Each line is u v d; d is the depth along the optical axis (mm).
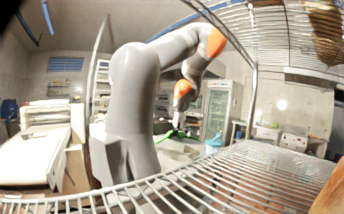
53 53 1868
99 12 1232
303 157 294
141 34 2502
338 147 2050
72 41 1901
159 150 635
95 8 1066
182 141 840
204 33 449
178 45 370
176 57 404
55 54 1953
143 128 342
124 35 2434
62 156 398
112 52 3493
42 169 190
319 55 167
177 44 368
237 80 3128
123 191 288
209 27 434
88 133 1818
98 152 268
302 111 1982
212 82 2764
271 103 2537
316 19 71
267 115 2641
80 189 758
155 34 2556
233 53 3084
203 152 677
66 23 1044
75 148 734
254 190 1548
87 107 1723
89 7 961
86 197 98
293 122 2170
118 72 256
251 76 2826
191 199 677
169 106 3712
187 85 739
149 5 1397
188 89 740
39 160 215
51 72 2074
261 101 2721
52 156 277
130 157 323
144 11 1562
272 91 2483
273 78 2413
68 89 2805
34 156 213
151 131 387
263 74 2584
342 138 1911
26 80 1238
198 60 556
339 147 2011
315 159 266
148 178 169
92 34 1966
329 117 1451
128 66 252
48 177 190
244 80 2983
